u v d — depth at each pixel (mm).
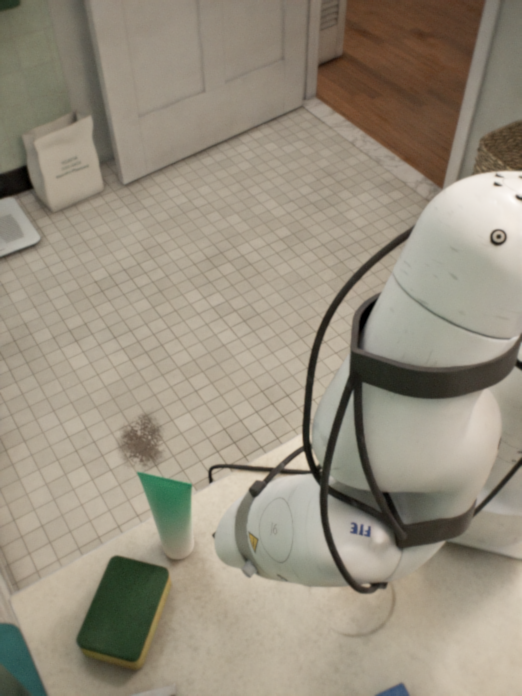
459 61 3252
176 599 720
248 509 511
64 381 2014
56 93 2440
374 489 409
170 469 1817
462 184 364
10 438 1885
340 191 2600
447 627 699
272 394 1976
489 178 365
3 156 2481
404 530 455
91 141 2466
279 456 833
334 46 3211
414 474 413
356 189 2607
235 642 691
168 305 2214
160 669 675
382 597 719
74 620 707
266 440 1873
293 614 709
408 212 2513
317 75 3178
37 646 690
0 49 2242
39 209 2545
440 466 415
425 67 3217
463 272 348
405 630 697
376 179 2647
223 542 550
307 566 445
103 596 690
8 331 2146
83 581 734
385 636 694
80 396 1977
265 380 2009
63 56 2378
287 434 1885
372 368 382
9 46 2251
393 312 381
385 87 3101
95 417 1929
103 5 2156
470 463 425
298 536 448
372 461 405
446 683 664
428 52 3313
